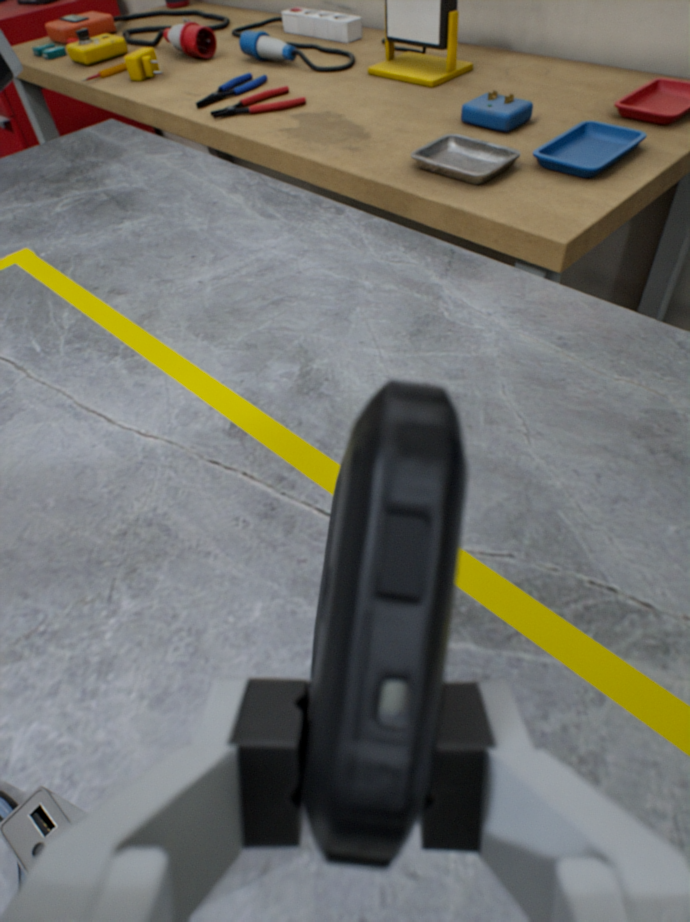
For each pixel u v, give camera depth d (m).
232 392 0.580
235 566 0.446
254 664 0.394
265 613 0.419
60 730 0.375
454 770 0.081
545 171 0.813
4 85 0.210
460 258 0.715
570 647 0.386
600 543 0.437
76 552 0.466
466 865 0.312
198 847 0.076
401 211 0.833
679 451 0.490
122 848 0.065
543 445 0.505
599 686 0.368
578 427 0.516
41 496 0.508
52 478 0.521
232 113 1.045
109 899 0.058
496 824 0.080
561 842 0.069
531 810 0.073
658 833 0.316
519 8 1.139
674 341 0.583
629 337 0.593
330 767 0.069
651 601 0.404
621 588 0.412
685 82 0.944
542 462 0.493
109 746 0.366
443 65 1.117
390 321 0.640
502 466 0.493
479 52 1.195
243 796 0.083
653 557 0.426
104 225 0.842
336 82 1.134
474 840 0.084
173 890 0.073
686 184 1.053
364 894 0.307
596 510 0.457
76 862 0.062
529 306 0.639
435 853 0.317
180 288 0.715
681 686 0.365
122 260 0.771
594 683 0.370
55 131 1.617
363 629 0.069
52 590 0.444
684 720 0.352
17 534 0.482
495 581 0.422
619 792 0.330
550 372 0.566
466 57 1.180
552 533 0.446
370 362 0.596
